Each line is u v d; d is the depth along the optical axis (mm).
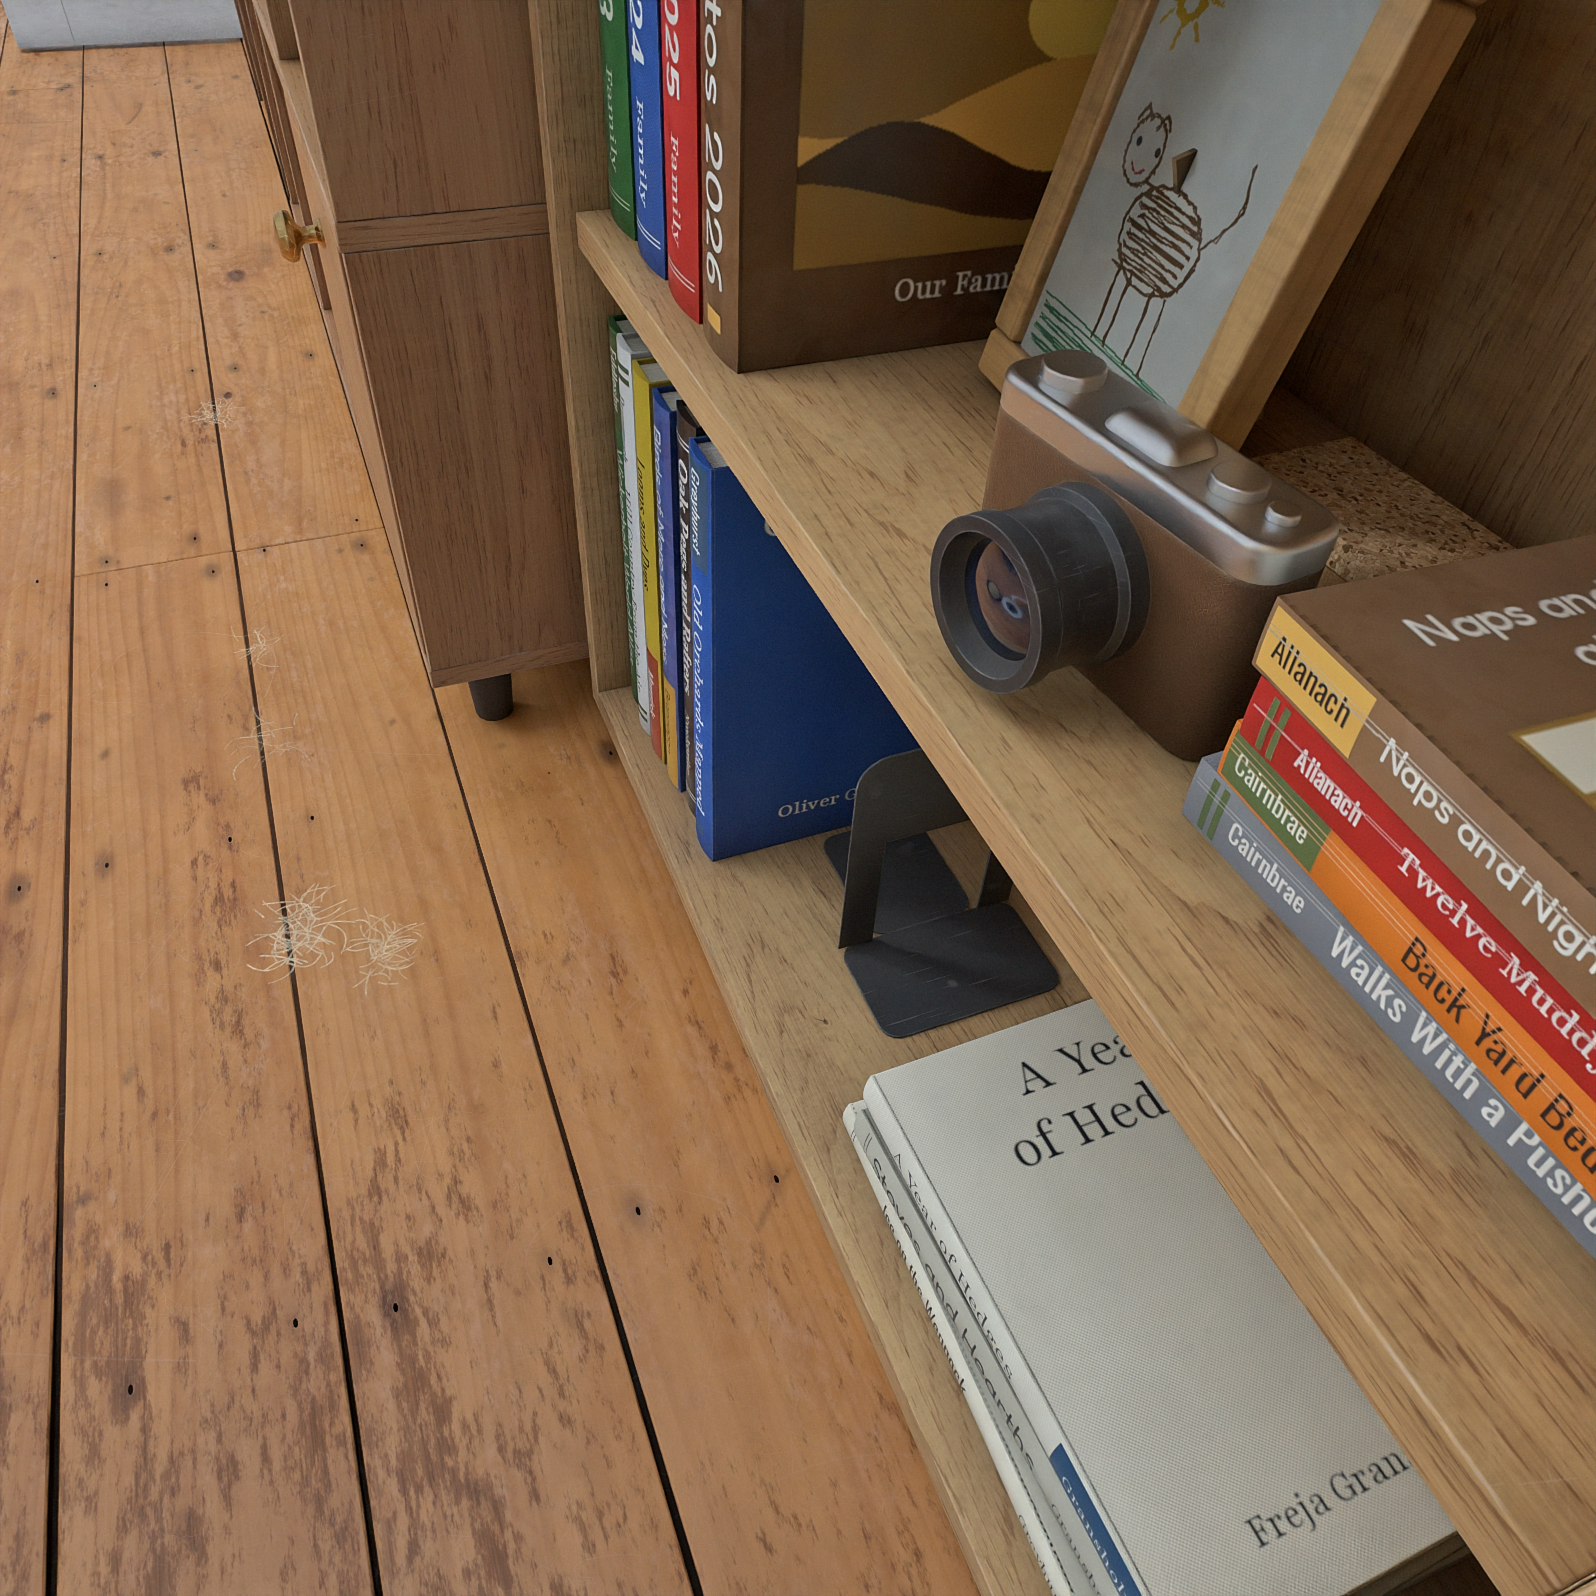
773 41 482
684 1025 839
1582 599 319
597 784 1002
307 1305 694
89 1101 779
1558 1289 275
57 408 1396
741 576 682
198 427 1380
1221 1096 307
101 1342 675
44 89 2200
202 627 1125
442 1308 696
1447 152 482
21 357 1479
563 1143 776
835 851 849
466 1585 601
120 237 1747
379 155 699
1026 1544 554
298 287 1654
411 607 971
